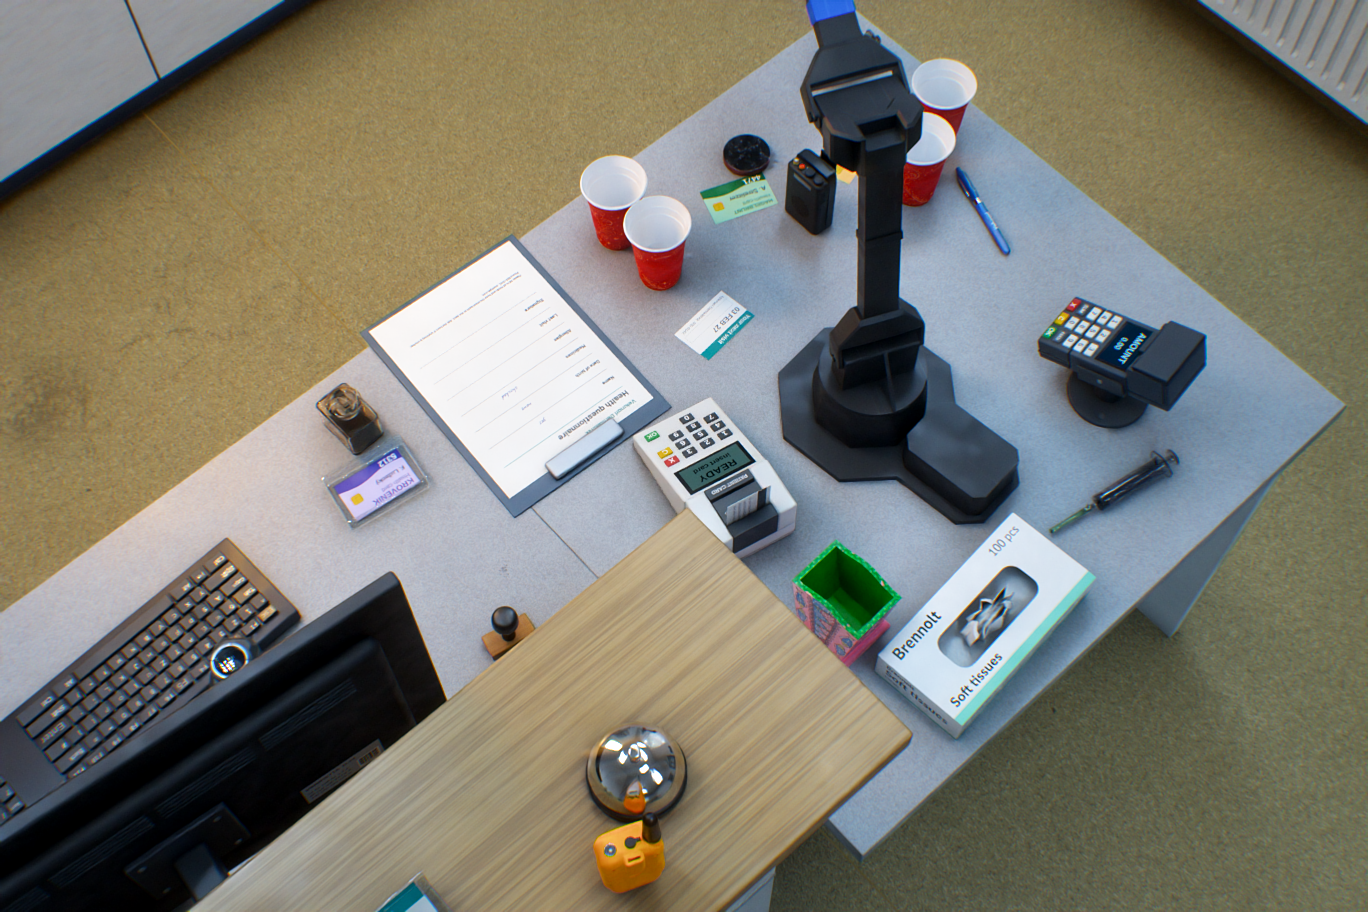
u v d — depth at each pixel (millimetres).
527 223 3039
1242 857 2485
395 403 2021
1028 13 3243
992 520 1932
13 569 2745
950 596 1837
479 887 1392
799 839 1410
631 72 3195
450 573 1917
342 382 2036
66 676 1850
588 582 1908
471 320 2068
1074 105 3137
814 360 2024
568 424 1998
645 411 2005
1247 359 2023
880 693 1840
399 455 1983
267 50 3242
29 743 1817
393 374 2039
